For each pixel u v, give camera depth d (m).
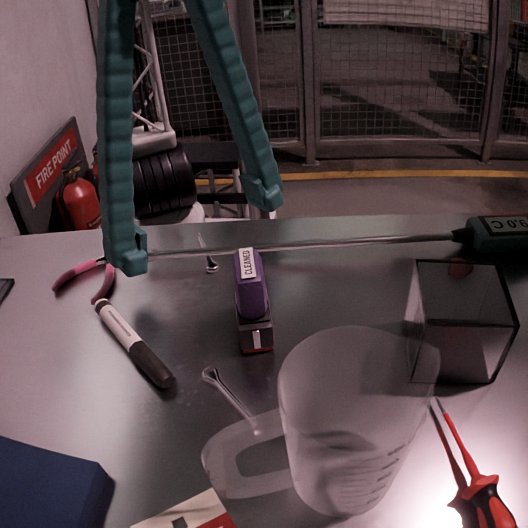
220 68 0.420
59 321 0.455
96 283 0.500
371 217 0.564
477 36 3.046
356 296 0.457
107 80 0.352
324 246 0.503
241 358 0.405
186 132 3.125
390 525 0.276
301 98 2.341
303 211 2.218
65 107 1.871
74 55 1.914
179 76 2.710
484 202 2.200
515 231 0.481
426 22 2.051
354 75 4.008
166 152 0.917
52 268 0.528
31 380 0.393
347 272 0.486
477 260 0.486
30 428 0.351
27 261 0.544
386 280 0.472
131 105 0.376
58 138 1.704
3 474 0.291
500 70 2.142
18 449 0.310
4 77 1.348
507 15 1.929
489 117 2.337
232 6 0.790
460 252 0.499
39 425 0.354
